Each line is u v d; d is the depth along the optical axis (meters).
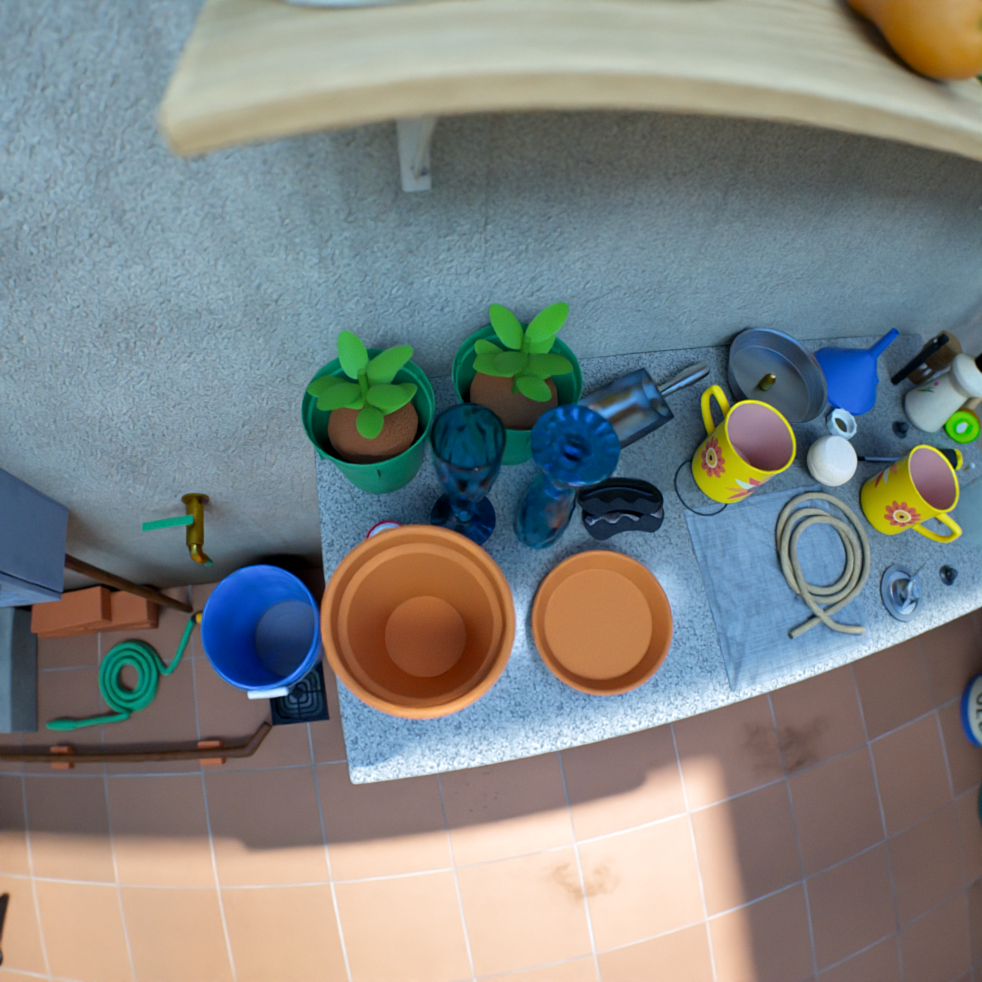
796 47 0.161
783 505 0.594
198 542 0.823
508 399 0.546
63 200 0.321
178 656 1.267
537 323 0.471
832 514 0.591
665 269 0.529
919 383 0.665
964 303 0.637
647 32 0.153
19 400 0.519
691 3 0.171
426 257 0.471
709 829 1.124
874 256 0.527
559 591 0.551
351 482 0.590
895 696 1.225
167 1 0.219
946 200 0.433
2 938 0.945
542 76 0.145
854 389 0.624
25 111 0.248
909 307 0.639
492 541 0.580
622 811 1.151
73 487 0.739
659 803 1.155
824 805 1.127
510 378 0.555
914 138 0.165
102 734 1.197
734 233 0.483
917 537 0.578
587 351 0.660
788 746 1.193
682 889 1.069
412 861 1.110
